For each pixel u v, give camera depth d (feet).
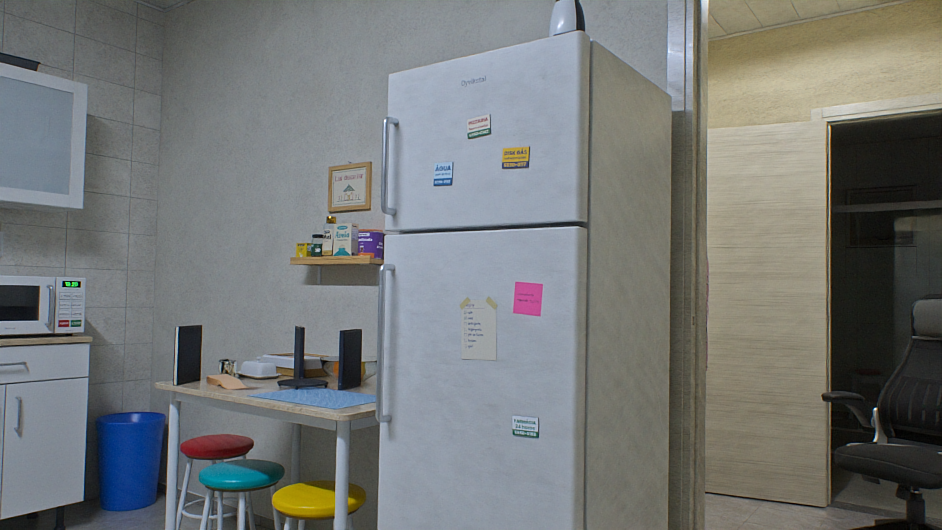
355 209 9.521
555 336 5.127
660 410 6.427
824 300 12.063
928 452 9.327
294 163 10.398
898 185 21.790
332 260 9.254
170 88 12.521
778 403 12.293
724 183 12.820
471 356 5.568
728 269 12.729
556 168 5.181
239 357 10.993
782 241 12.377
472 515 5.501
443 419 5.712
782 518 11.345
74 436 10.030
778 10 12.229
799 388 12.166
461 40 8.610
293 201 10.375
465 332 5.614
